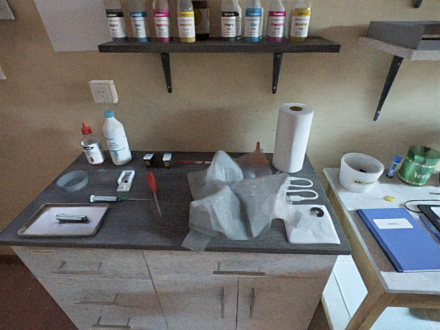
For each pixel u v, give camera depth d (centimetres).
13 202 116.4
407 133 88.0
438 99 80.5
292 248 57.4
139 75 79.8
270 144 92.8
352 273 112.3
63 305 81.3
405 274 58.8
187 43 60.6
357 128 87.6
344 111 84.2
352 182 82.5
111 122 79.7
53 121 90.7
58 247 62.8
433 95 79.8
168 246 58.4
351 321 78.8
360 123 86.5
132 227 63.0
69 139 94.9
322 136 90.0
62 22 71.6
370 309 68.1
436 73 75.9
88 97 84.8
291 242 58.4
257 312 78.9
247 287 70.4
